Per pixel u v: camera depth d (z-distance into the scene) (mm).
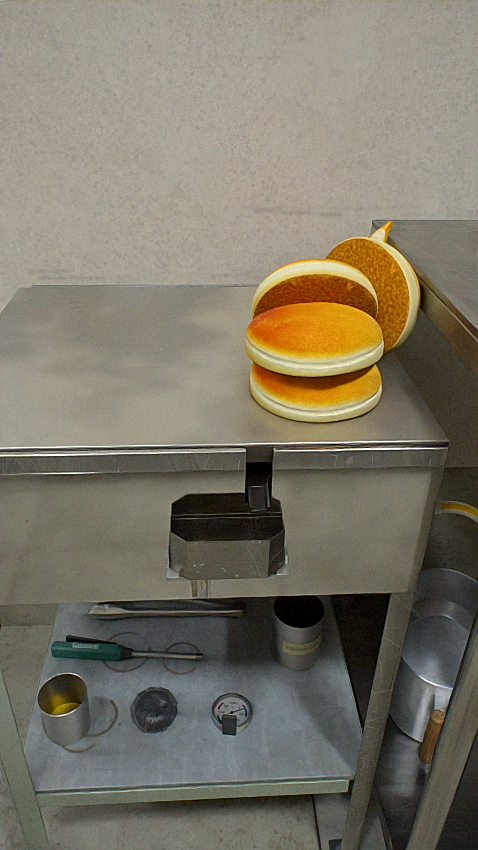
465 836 925
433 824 786
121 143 945
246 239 1029
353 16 877
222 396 687
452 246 811
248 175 978
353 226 1028
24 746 937
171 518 638
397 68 914
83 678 1038
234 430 628
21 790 873
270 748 941
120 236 1016
